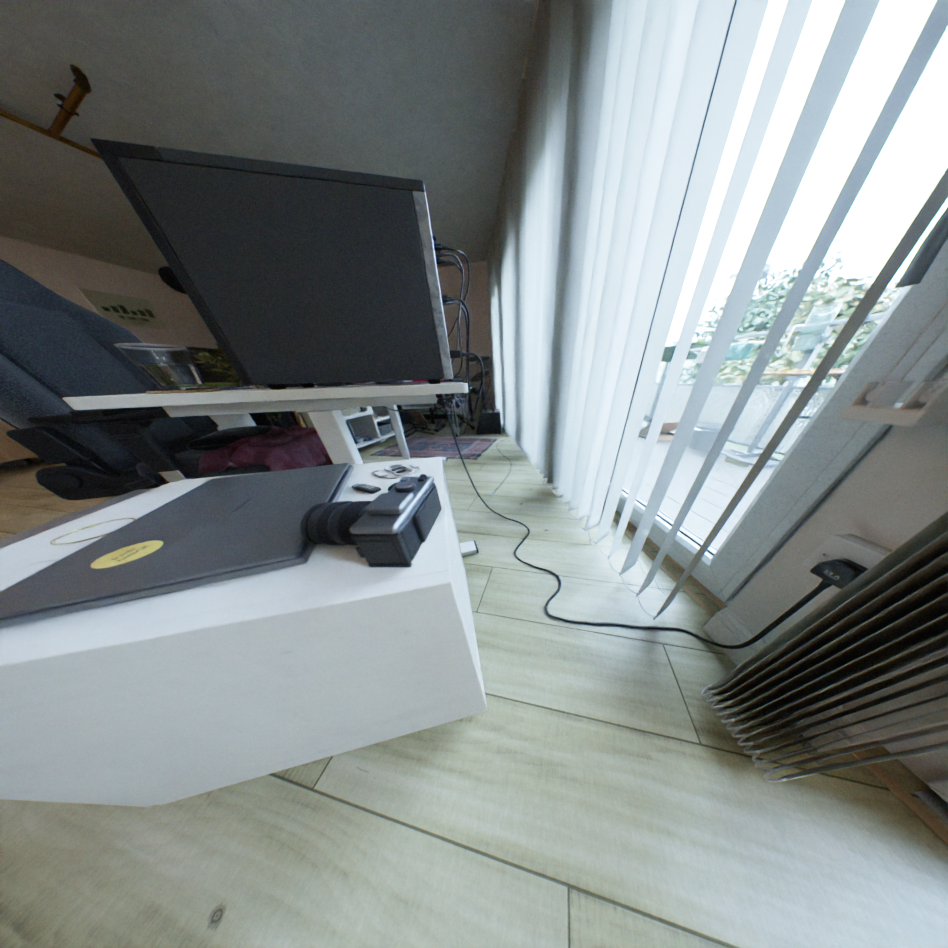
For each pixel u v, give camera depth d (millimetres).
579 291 886
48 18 894
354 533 205
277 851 353
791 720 383
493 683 538
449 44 998
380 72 1081
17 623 184
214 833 368
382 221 379
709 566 704
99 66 1032
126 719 223
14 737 203
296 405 517
